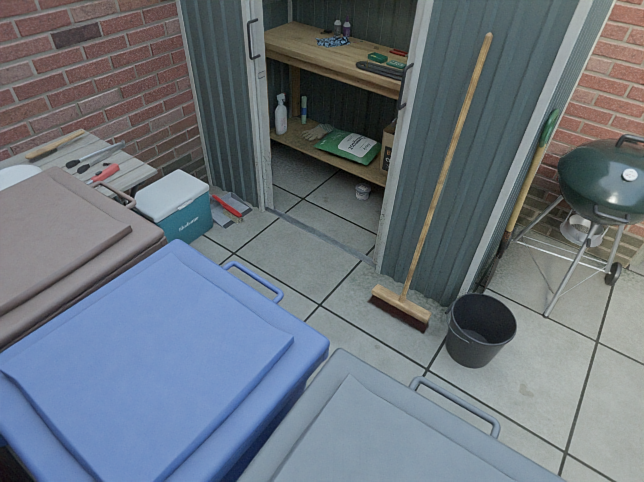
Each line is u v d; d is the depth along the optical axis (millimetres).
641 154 1766
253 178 2580
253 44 2029
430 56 1529
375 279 2325
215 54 2171
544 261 2477
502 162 1592
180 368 777
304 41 2525
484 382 1902
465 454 687
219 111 2399
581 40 1416
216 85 2291
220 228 2574
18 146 1821
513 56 1372
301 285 2272
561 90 1613
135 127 2251
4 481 1173
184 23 2171
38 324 899
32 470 669
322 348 849
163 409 721
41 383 746
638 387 1915
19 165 1713
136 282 920
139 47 2071
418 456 682
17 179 1664
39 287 911
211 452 695
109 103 2070
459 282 2059
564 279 2056
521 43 1339
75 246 991
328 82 2933
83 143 1881
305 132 2956
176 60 2273
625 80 1977
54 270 936
